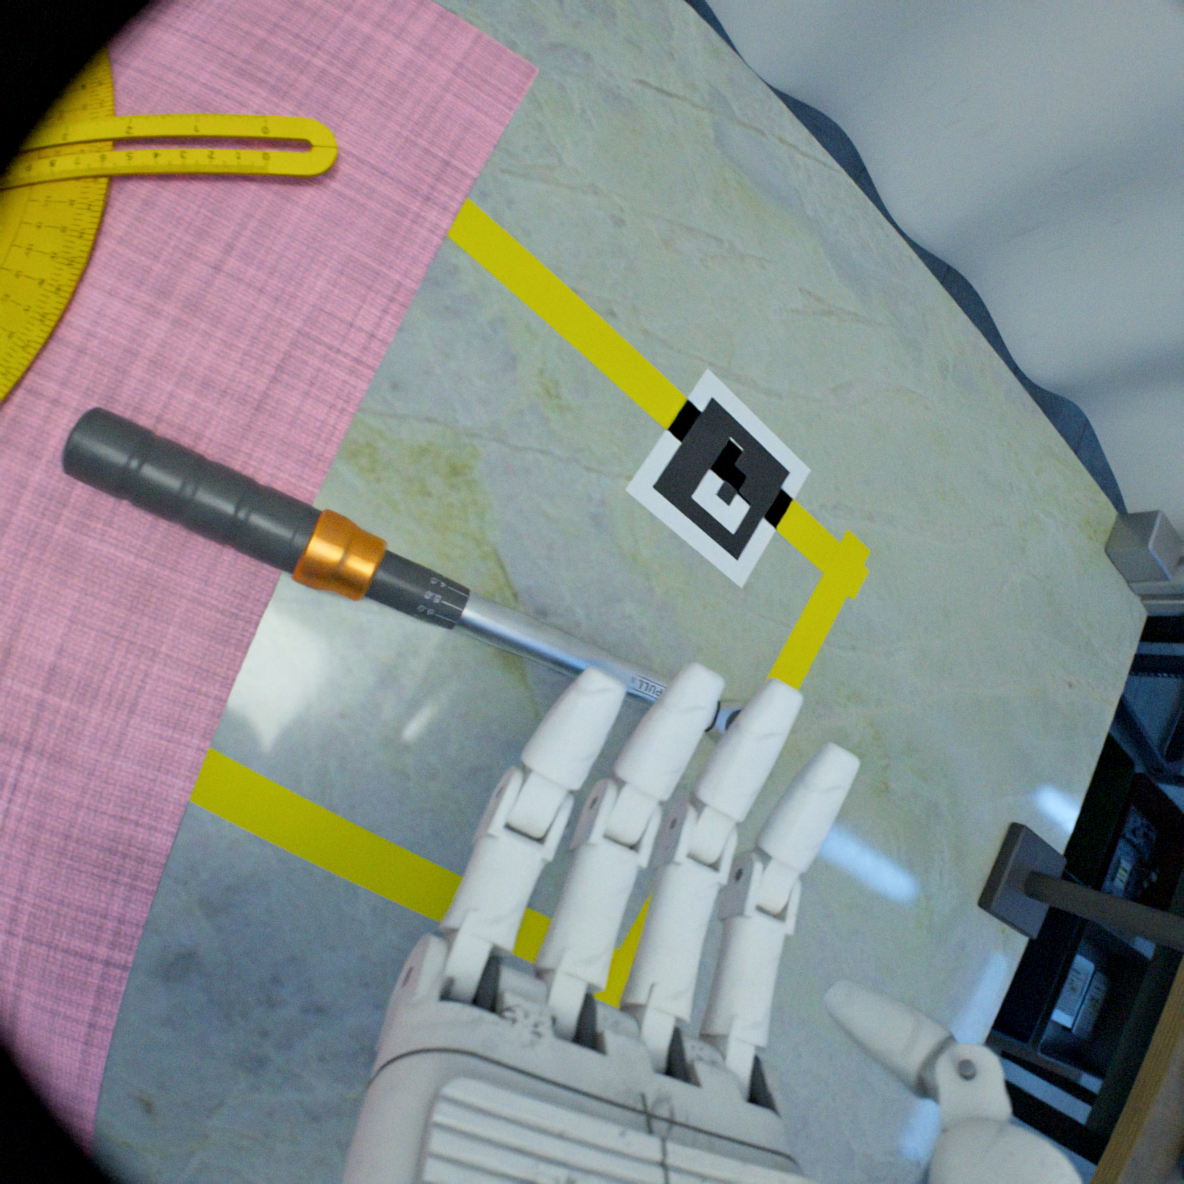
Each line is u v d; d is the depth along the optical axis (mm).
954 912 426
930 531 416
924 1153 418
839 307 384
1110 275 375
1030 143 324
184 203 235
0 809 207
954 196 372
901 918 404
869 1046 133
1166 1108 662
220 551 244
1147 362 407
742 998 144
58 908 215
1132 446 487
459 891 129
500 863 131
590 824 147
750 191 357
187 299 237
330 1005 260
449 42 281
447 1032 101
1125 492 515
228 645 245
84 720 222
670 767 150
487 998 114
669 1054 129
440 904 282
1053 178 335
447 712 284
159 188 231
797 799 162
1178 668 1520
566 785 140
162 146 230
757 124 360
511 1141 86
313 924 258
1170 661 1547
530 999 121
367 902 268
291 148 253
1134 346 396
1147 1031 728
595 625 315
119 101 220
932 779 416
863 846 390
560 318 308
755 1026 142
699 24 343
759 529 357
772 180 364
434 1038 99
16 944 207
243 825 248
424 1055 96
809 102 375
